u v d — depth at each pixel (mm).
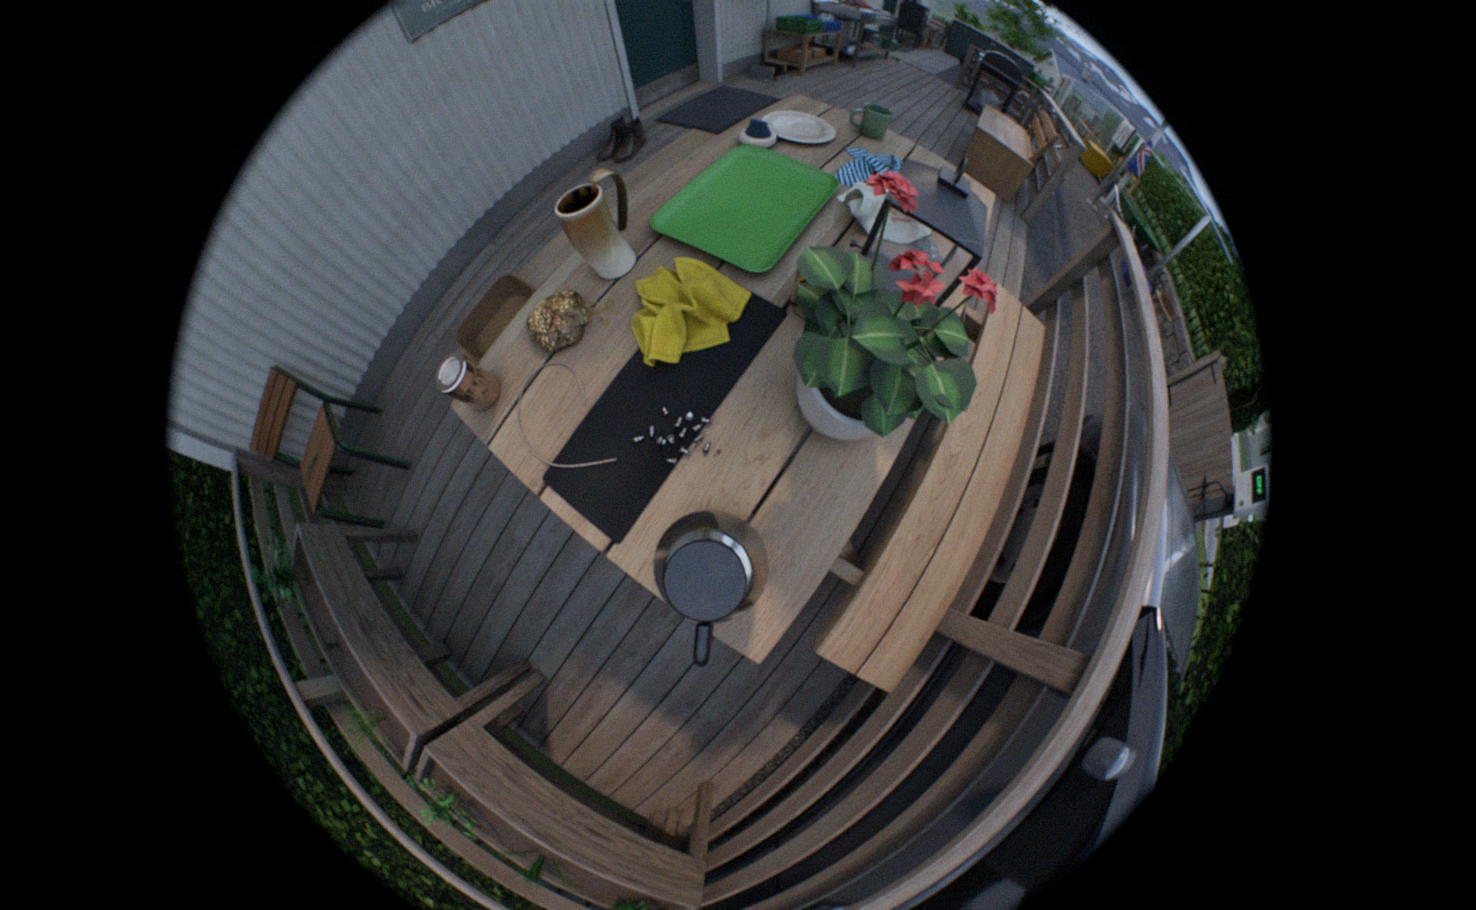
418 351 1419
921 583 727
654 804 967
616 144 1609
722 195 602
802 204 593
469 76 625
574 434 514
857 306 302
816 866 446
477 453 1292
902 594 724
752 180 611
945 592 718
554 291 573
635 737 1050
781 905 271
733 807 875
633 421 515
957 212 298
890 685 677
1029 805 191
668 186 620
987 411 804
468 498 1255
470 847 301
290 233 363
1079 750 195
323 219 515
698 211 593
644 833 813
